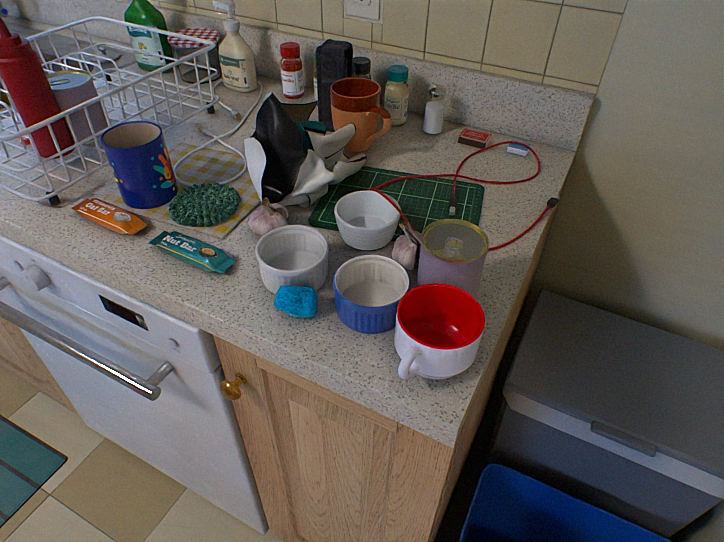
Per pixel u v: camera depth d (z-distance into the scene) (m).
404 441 0.605
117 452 1.414
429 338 0.561
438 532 1.053
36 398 1.538
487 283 0.635
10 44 0.688
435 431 0.508
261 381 0.697
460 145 0.895
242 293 0.615
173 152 0.856
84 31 1.297
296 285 0.595
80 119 0.797
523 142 0.878
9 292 0.959
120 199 0.752
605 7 0.751
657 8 0.724
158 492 1.333
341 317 0.576
